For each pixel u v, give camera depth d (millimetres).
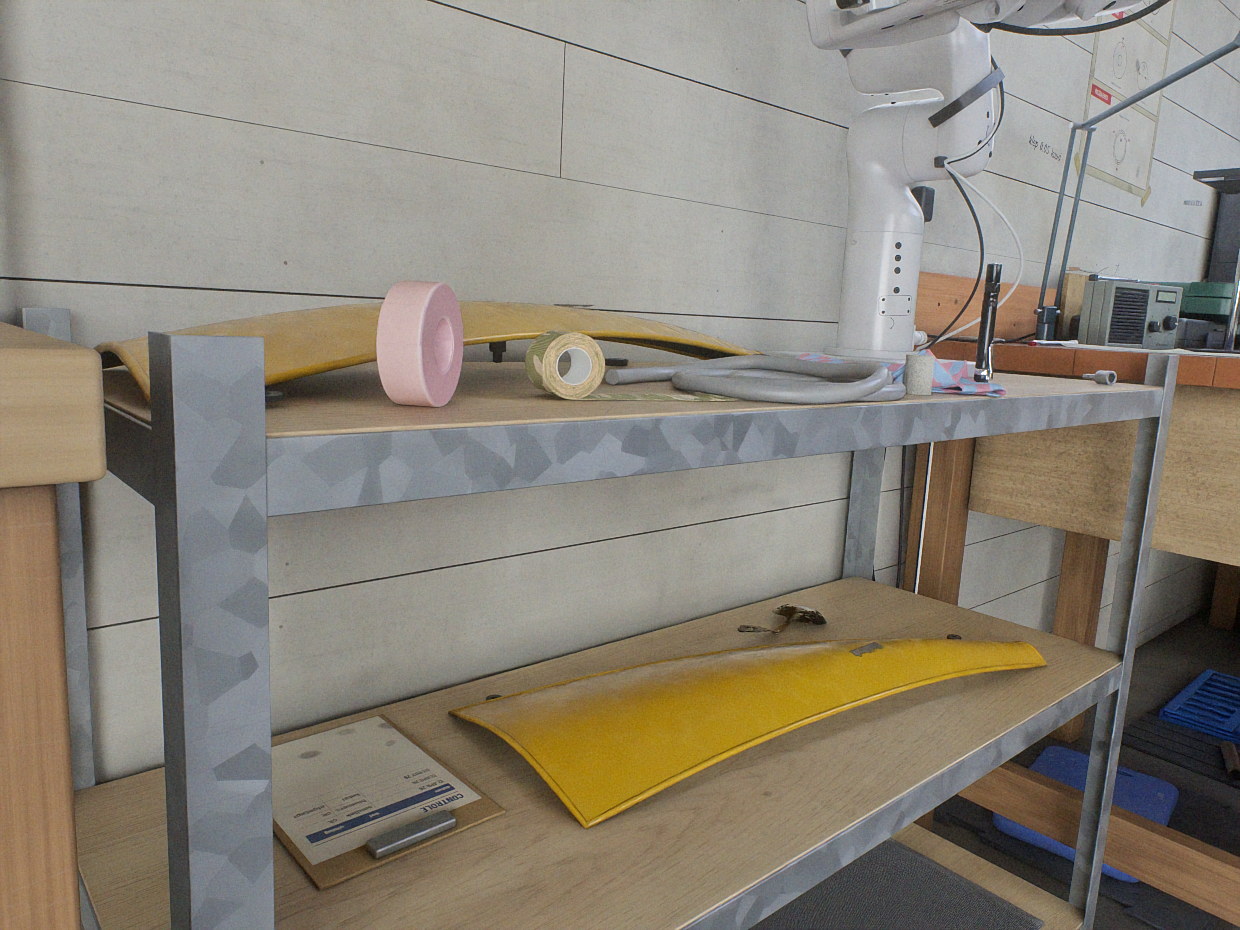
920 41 956
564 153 974
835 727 906
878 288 1071
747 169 1173
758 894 651
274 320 553
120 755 764
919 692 1003
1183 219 2296
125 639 752
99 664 742
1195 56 2175
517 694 910
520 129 932
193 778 359
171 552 349
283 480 366
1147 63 1985
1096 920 1377
